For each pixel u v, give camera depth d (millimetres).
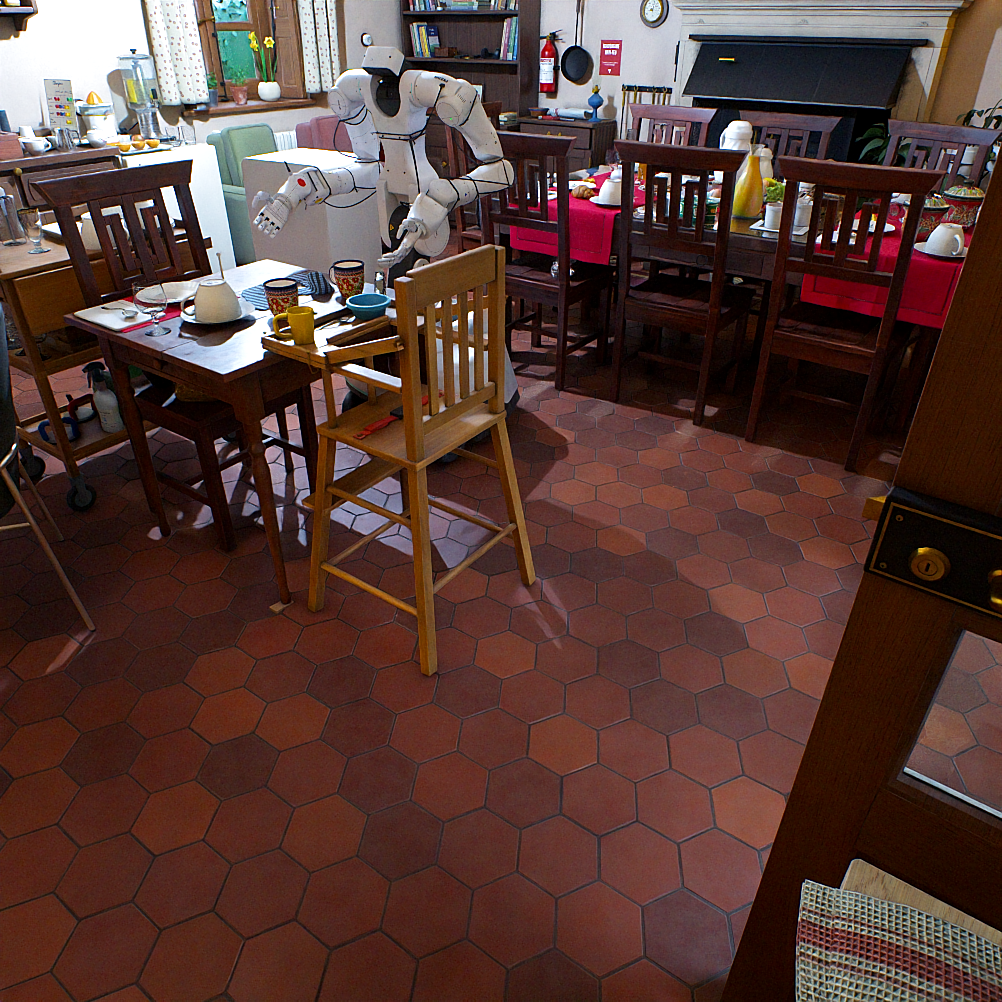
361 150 2630
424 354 2281
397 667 1968
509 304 3662
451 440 1803
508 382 3065
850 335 2718
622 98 5098
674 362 3285
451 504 2630
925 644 777
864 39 4005
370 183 2676
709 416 3220
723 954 1359
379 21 5485
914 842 891
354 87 2419
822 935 643
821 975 615
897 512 711
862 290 2625
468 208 5833
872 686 837
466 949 1366
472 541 2445
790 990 1155
